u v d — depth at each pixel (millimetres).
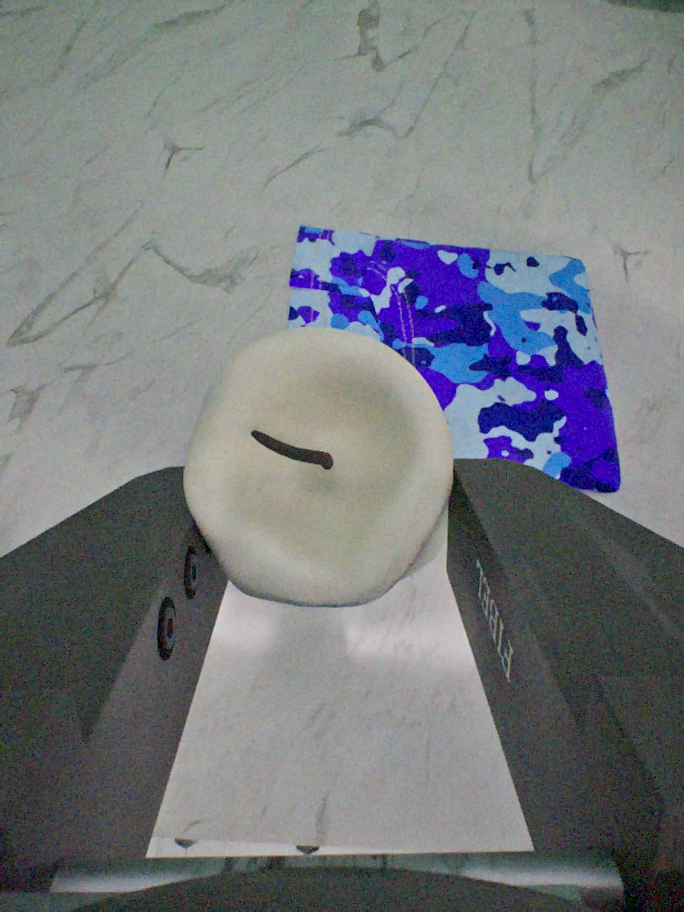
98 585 83
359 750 284
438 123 504
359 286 408
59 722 53
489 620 93
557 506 102
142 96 482
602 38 590
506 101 527
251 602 310
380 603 317
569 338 396
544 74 552
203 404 360
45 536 98
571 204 475
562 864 51
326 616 311
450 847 270
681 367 410
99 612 77
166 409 356
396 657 305
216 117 480
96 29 516
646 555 87
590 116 530
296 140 477
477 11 589
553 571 83
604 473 351
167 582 86
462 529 112
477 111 517
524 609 75
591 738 55
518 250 446
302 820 269
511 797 282
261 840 264
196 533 103
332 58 531
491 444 356
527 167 490
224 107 486
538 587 80
